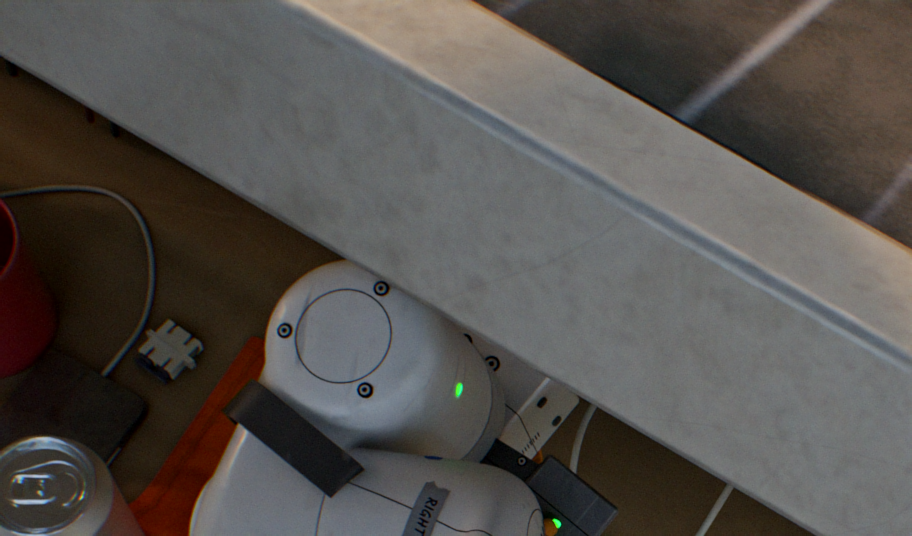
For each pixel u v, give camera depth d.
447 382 0.742
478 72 0.211
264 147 0.221
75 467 0.907
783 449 0.213
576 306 0.214
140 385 1.090
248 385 0.727
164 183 1.141
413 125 0.210
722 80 0.228
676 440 0.219
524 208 0.210
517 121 0.206
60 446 0.911
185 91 0.222
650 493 1.097
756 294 0.203
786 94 0.231
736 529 1.093
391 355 0.715
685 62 0.228
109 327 1.102
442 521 0.699
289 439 0.713
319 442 0.711
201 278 1.119
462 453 0.808
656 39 0.230
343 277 0.724
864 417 0.206
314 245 1.135
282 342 0.722
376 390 0.715
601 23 0.228
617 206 0.204
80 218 1.126
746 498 1.101
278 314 0.726
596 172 0.205
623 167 0.207
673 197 0.206
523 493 0.722
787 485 0.216
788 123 0.226
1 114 1.147
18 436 1.062
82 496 0.902
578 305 0.214
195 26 0.215
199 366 1.098
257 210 1.140
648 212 0.204
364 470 0.714
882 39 0.251
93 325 1.101
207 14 0.214
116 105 0.228
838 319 0.201
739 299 0.204
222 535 0.710
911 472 0.207
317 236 0.226
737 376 0.210
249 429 0.715
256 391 0.721
